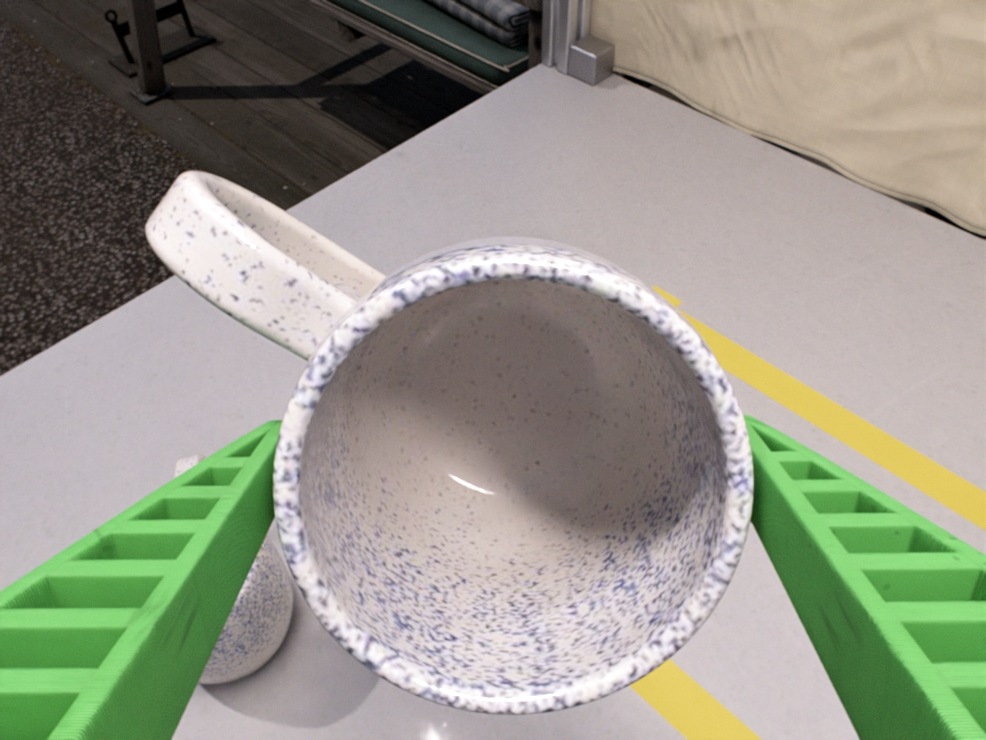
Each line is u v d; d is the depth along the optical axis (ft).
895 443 1.739
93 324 2.037
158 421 1.826
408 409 0.678
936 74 2.009
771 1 2.206
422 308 0.637
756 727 1.362
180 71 8.087
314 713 1.394
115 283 6.027
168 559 0.335
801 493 0.380
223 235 0.392
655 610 0.451
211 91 7.817
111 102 7.728
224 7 9.006
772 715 1.374
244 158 7.054
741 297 2.047
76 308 5.859
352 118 7.440
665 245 2.186
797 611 0.363
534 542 0.644
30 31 8.731
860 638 0.298
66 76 8.083
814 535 0.344
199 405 1.854
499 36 4.884
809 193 2.322
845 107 2.260
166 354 1.963
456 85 7.783
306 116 7.482
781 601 1.509
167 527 0.361
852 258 2.134
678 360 0.482
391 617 0.469
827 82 2.251
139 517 0.374
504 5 4.772
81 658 0.299
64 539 1.631
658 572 0.489
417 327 0.654
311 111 7.537
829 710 1.378
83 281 6.050
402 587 0.522
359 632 0.416
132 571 0.327
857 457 1.718
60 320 5.780
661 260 2.147
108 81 7.987
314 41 8.435
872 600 0.299
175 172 6.949
